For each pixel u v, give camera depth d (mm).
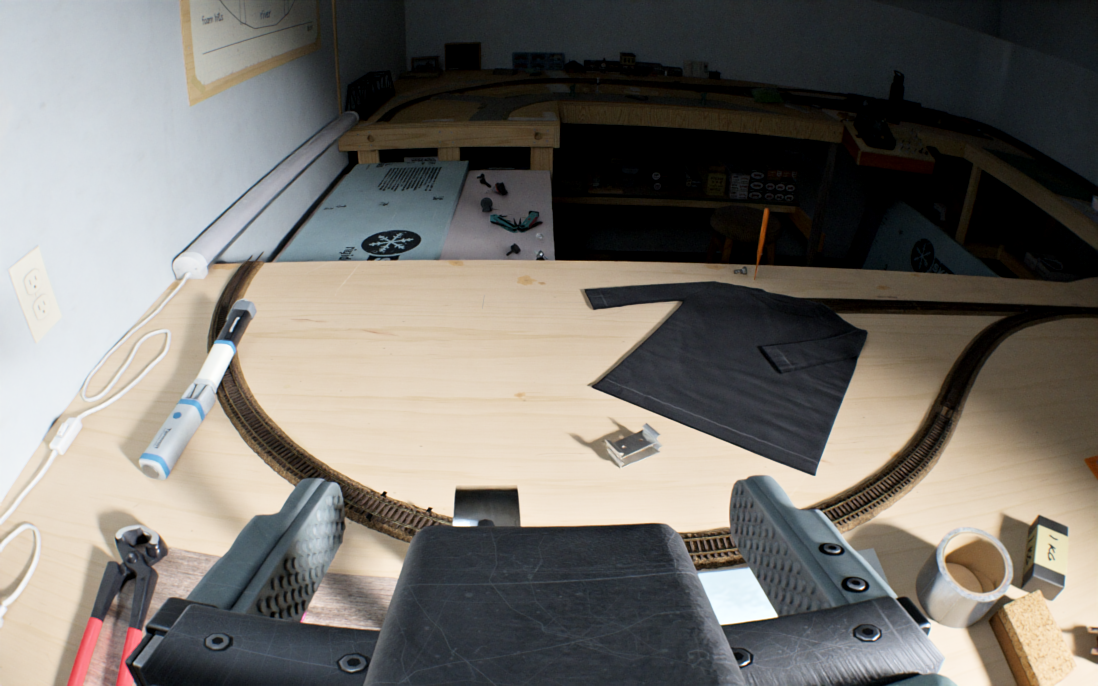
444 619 51
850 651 68
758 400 722
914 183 3180
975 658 384
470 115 1981
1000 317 904
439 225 1512
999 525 516
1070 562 446
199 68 992
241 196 1264
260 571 111
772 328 861
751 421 689
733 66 2863
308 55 1581
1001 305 930
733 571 488
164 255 958
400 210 1602
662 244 3447
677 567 60
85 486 561
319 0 1598
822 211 2420
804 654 69
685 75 2851
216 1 1001
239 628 74
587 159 2991
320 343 828
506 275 999
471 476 624
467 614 52
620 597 55
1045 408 679
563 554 63
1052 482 555
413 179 1818
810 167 3167
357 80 2047
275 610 110
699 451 655
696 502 591
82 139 685
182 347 812
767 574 132
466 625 51
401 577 59
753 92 2432
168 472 590
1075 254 2242
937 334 855
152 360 782
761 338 839
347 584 499
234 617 77
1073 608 394
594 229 3402
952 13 2577
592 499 598
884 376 764
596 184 2773
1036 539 459
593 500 597
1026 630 368
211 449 637
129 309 852
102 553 486
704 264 1042
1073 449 598
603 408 719
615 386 748
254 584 106
